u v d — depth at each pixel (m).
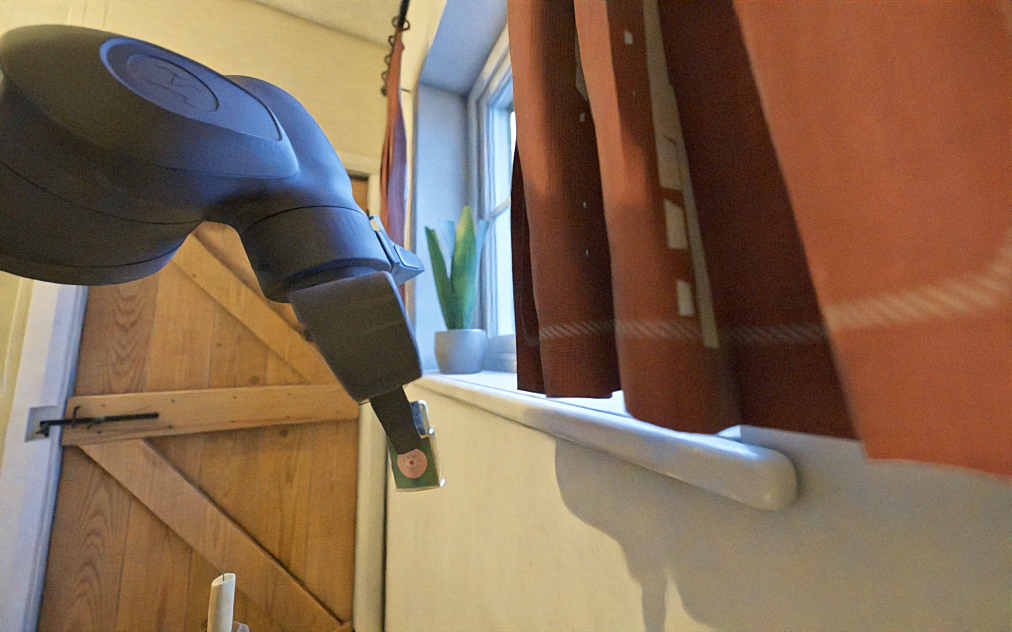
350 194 0.275
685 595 0.215
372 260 0.249
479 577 0.488
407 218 1.088
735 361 0.145
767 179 0.141
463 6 0.799
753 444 0.185
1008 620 0.115
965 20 0.066
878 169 0.085
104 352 0.958
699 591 0.207
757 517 0.182
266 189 0.218
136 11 1.079
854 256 0.091
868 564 0.144
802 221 0.099
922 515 0.132
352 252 0.235
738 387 0.142
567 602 0.316
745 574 0.186
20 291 0.892
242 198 0.216
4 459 0.827
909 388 0.080
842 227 0.093
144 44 0.168
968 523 0.123
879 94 0.083
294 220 0.225
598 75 0.164
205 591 0.977
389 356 0.167
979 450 0.069
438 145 1.021
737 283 0.147
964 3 0.066
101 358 0.953
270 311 1.123
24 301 0.892
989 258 0.065
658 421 0.123
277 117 0.241
